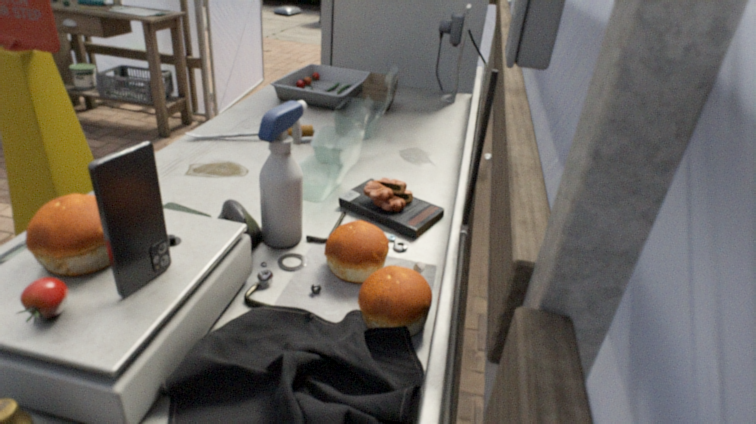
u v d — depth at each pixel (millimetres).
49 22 1173
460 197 806
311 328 643
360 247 715
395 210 900
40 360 475
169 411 524
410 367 601
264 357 598
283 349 610
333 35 1864
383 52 1854
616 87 255
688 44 239
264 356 599
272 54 5921
